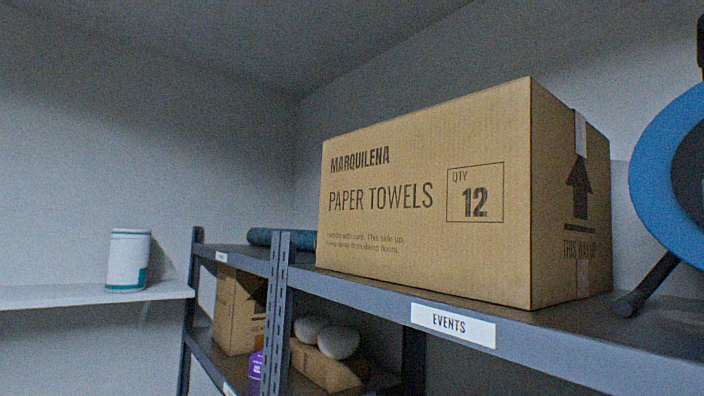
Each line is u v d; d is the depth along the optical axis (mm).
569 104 719
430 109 495
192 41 1230
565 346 284
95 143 1203
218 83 1480
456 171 449
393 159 542
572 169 463
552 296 398
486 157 418
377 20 1051
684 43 584
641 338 276
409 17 1029
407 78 1121
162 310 1308
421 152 499
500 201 398
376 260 548
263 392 713
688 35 581
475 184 426
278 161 1642
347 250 608
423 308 405
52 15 1119
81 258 1164
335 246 637
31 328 1079
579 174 482
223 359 1037
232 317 1074
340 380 876
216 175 1457
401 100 1133
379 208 556
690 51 577
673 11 600
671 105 369
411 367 950
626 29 652
